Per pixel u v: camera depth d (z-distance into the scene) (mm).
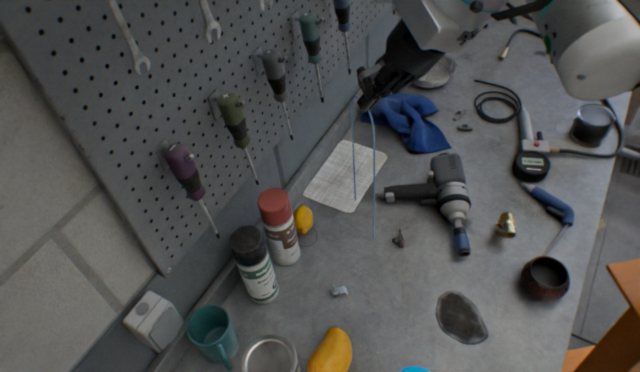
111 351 793
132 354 846
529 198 1131
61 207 613
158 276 837
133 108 636
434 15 550
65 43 522
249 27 796
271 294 1001
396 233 1102
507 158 1216
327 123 1249
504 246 1054
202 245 926
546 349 904
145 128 667
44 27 497
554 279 980
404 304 989
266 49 860
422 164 1230
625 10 467
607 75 488
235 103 753
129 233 738
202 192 749
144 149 678
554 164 1190
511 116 1296
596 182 1142
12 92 511
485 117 1310
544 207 1110
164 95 678
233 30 763
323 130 1241
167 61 661
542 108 1320
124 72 604
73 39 529
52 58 515
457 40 585
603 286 1923
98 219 674
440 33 549
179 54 677
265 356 871
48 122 559
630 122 1697
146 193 711
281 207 928
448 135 1288
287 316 996
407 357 919
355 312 987
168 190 753
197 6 677
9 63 498
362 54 1302
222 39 747
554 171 1175
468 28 571
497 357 903
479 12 550
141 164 683
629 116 1681
